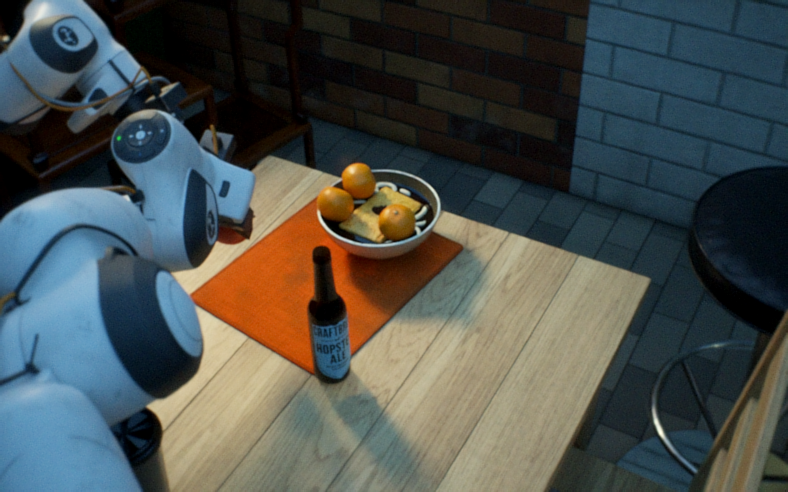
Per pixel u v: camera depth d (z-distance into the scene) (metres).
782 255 1.403
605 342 1.398
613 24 2.458
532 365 1.367
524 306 1.461
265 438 1.276
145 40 3.113
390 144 3.086
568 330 1.419
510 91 2.749
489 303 1.468
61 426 0.575
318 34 2.993
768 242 1.427
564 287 1.492
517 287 1.495
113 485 0.579
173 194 1.029
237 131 2.486
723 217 1.481
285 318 1.448
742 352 2.343
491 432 1.275
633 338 2.392
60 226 0.713
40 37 1.174
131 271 0.664
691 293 2.513
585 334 1.412
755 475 1.007
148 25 3.099
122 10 1.912
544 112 2.732
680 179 2.629
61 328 0.644
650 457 2.087
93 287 0.662
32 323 0.653
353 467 1.236
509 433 1.273
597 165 2.745
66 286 0.673
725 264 1.409
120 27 1.918
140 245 0.813
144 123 1.031
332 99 3.123
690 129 2.522
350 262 1.544
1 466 0.556
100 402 0.651
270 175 1.741
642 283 1.494
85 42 1.221
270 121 2.519
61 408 0.582
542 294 1.481
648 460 2.081
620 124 2.625
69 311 0.650
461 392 1.331
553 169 2.842
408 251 1.498
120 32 1.923
